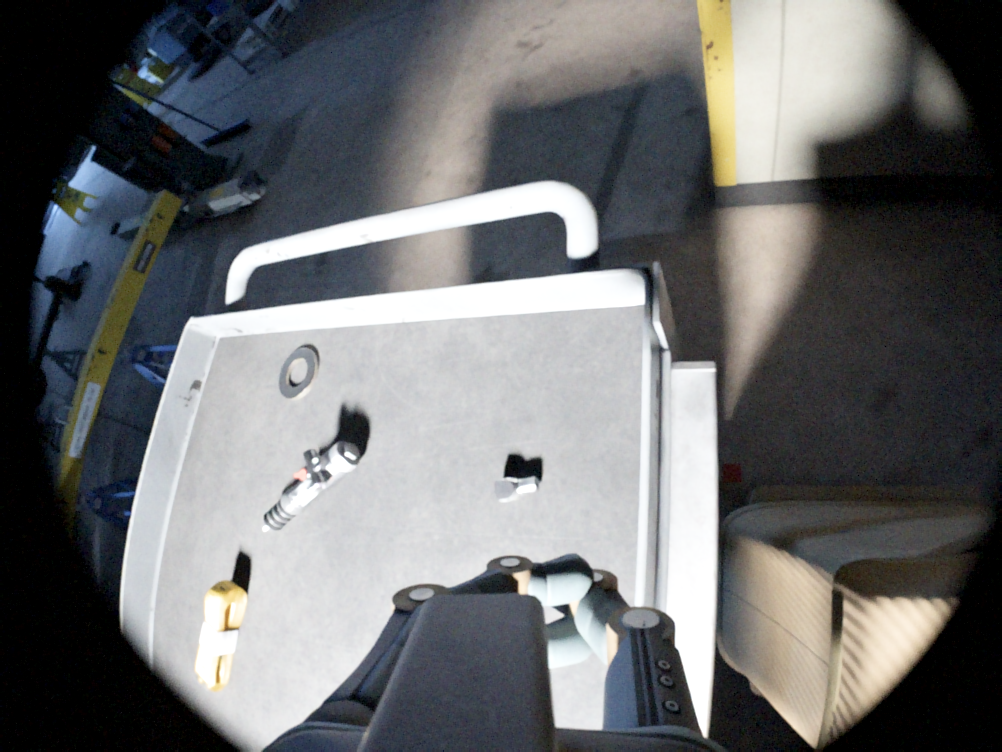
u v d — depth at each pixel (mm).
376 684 67
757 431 979
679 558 242
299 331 423
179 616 362
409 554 294
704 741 52
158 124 2226
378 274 1669
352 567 308
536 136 1595
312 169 2168
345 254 1796
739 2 671
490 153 1660
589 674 226
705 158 1282
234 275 456
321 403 376
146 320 2417
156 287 2509
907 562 208
